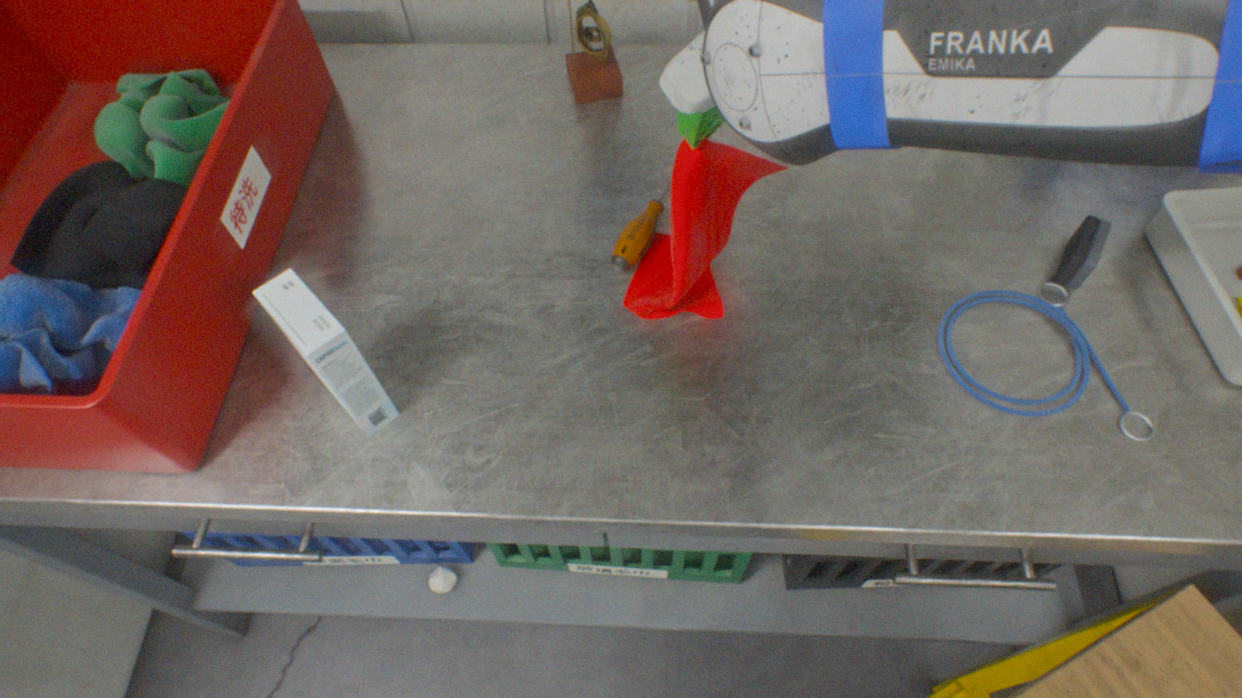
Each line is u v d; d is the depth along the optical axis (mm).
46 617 1169
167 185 793
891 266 784
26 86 900
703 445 684
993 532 636
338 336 579
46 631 1169
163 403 629
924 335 739
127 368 585
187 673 1370
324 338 575
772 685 1332
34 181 877
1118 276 769
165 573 1466
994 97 259
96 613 1276
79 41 909
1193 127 220
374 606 1226
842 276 779
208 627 1330
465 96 938
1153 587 1297
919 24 268
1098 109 237
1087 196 826
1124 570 1380
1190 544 632
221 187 705
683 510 653
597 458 681
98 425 592
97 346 743
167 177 812
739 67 332
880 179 847
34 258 789
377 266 802
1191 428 680
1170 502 645
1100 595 1397
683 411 703
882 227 811
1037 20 238
